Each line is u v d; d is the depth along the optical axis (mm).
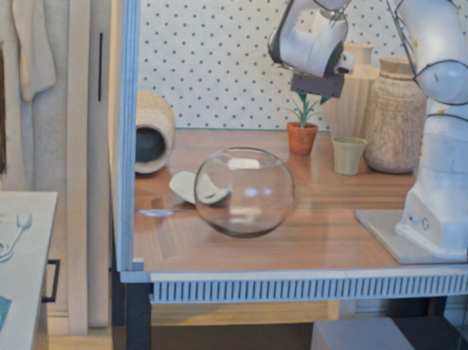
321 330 2197
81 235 2748
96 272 2855
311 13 2345
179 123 2376
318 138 2368
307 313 3177
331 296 1360
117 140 1365
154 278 1300
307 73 2045
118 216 1284
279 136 2360
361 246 1496
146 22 2271
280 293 1345
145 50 2294
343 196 1806
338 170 1993
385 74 1972
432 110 1523
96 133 2706
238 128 2412
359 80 2203
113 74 1776
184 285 1307
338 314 3007
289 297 1347
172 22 2284
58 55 2568
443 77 1360
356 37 2390
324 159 2126
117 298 2449
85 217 2732
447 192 1467
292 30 1875
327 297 1361
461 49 1385
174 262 1366
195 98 2362
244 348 2386
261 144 2248
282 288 1342
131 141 1251
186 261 1374
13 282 1289
